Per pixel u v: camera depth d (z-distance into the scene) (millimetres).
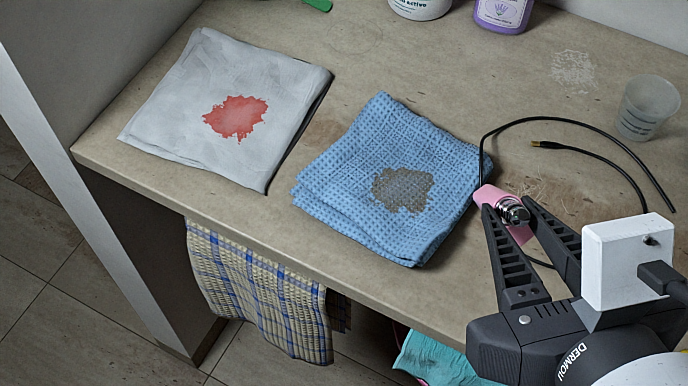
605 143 814
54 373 1529
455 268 725
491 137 818
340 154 773
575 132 823
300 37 908
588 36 910
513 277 367
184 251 1227
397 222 731
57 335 1578
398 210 737
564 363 314
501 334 327
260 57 871
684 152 807
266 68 863
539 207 422
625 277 282
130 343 1569
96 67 799
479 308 701
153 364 1542
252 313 1001
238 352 1558
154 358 1550
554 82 865
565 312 334
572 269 376
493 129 825
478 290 712
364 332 1584
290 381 1522
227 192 777
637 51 895
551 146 803
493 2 870
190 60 875
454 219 731
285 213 762
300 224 755
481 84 863
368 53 892
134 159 802
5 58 677
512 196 431
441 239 735
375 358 1550
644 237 276
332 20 925
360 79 868
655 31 892
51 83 740
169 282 1223
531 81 866
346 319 1036
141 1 824
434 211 736
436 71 875
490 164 767
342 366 1540
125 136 819
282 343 1017
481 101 848
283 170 793
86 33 758
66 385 1515
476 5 905
